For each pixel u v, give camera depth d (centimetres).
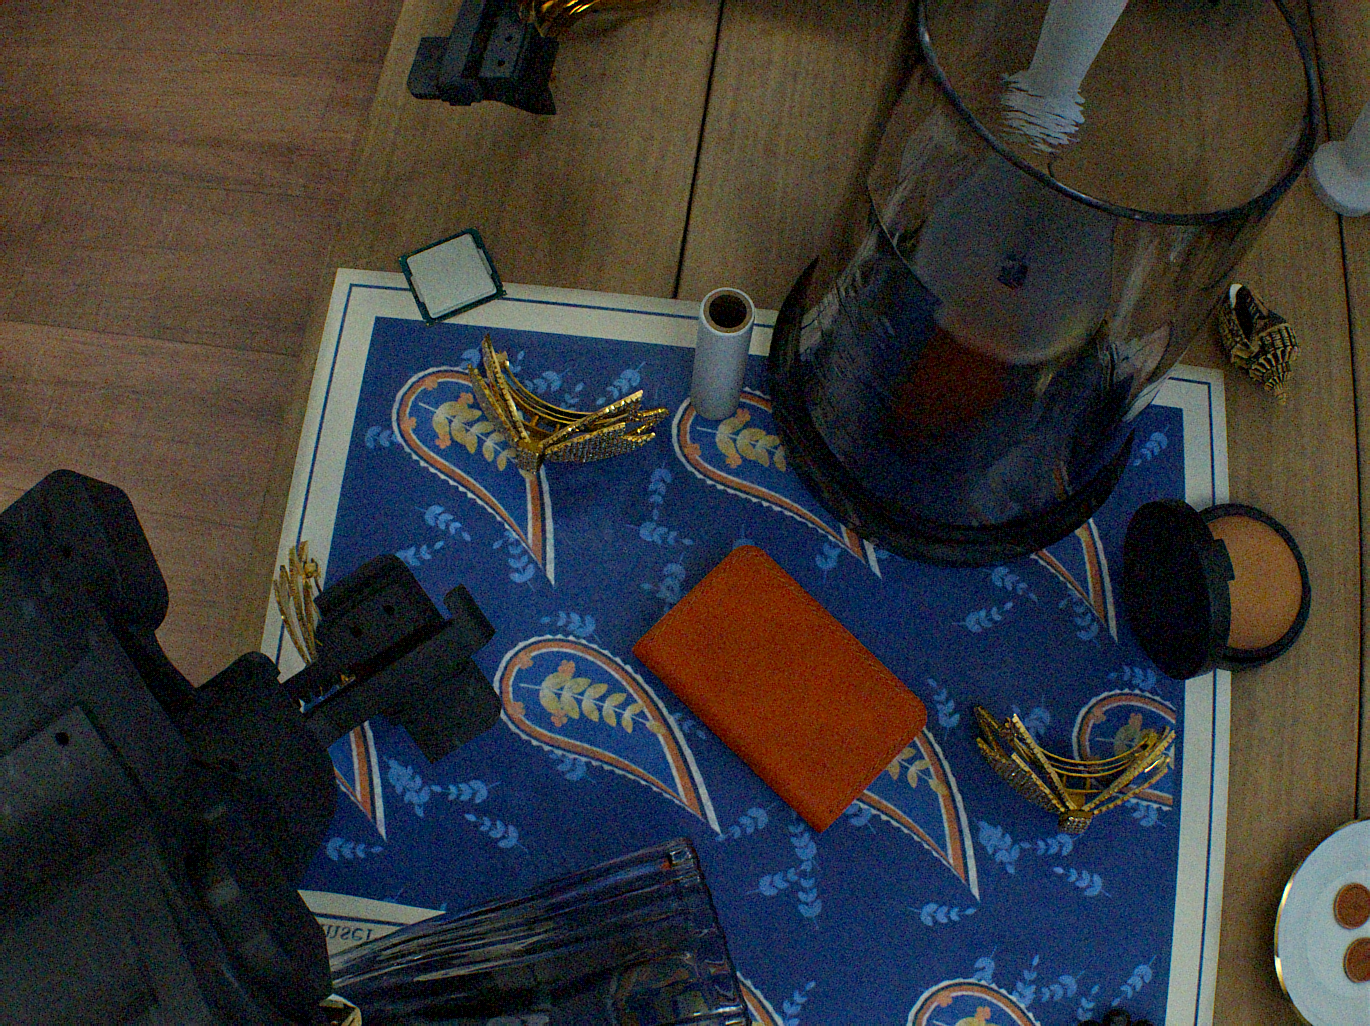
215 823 27.0
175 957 20.9
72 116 154.3
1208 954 52.0
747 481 58.3
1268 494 59.1
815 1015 51.0
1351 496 59.2
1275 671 56.3
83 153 152.5
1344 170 62.9
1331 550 58.3
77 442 140.1
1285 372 58.4
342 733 39.5
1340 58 68.2
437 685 40.5
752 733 53.3
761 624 54.8
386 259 61.2
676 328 60.5
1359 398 61.0
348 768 53.6
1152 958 52.0
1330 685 56.1
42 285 146.3
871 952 51.9
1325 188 64.0
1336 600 57.5
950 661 56.0
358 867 52.3
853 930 52.2
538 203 62.4
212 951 21.9
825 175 63.5
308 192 151.1
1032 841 53.6
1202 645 50.7
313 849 36.6
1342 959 51.5
